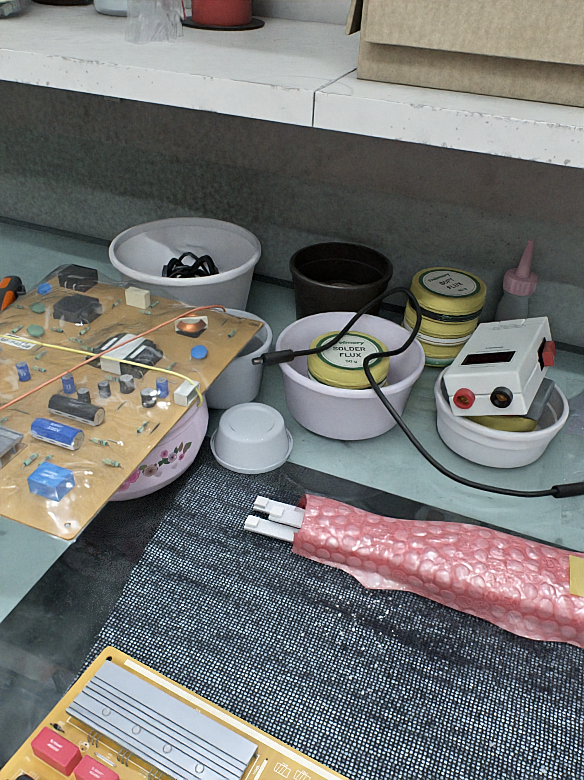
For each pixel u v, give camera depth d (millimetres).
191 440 455
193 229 668
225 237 663
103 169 765
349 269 673
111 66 415
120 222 798
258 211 718
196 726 325
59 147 772
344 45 500
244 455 489
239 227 648
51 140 771
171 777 307
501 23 354
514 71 372
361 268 667
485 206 623
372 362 525
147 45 469
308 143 655
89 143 753
